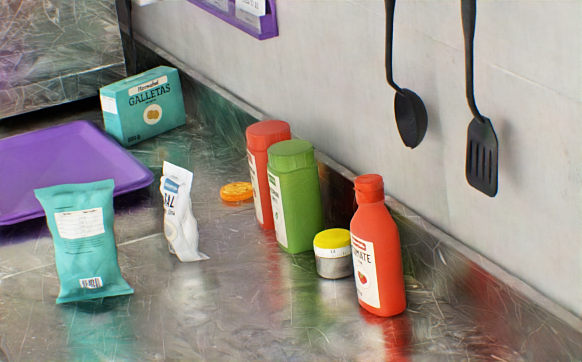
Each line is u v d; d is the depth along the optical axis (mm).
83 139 3100
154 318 2349
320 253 2394
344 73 2480
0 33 3210
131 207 2771
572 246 1965
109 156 2983
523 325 2080
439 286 2291
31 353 2289
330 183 2578
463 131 2156
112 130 3067
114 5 3292
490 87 2054
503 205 2105
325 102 2582
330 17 2474
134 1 3246
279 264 2475
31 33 3237
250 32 2705
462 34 2087
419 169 2317
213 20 2986
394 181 2410
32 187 2886
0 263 2609
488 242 2173
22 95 3267
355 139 2507
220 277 2456
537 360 2069
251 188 2757
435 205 2298
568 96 1886
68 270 2409
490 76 2046
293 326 2271
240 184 2781
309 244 2506
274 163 2466
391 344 2185
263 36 2674
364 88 2424
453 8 2091
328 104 2572
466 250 2203
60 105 3359
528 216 2049
